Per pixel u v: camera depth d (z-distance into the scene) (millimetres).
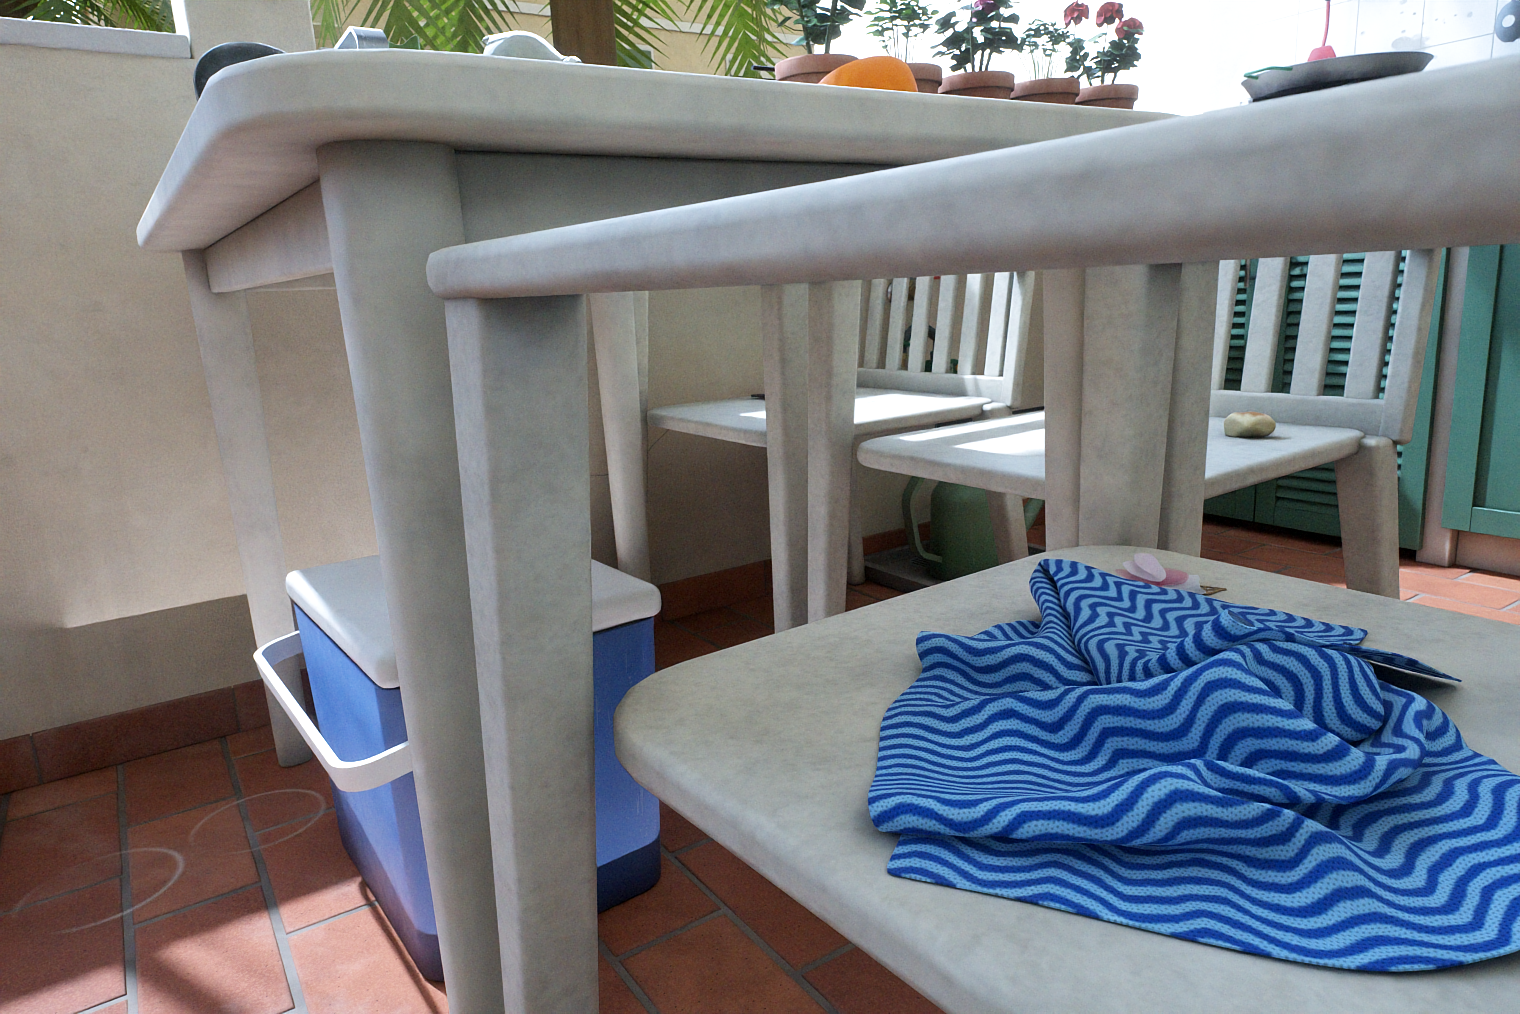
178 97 1352
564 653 468
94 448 1357
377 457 503
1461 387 1905
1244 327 2249
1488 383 1875
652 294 1793
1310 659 398
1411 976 281
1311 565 2050
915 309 1766
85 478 1356
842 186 217
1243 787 344
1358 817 357
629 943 972
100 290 1335
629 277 297
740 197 254
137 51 1315
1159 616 520
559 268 331
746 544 1992
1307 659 397
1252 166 144
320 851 1167
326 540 1540
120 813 1288
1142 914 310
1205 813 325
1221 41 2780
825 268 225
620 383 1573
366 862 1061
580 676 476
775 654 545
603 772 990
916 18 1830
